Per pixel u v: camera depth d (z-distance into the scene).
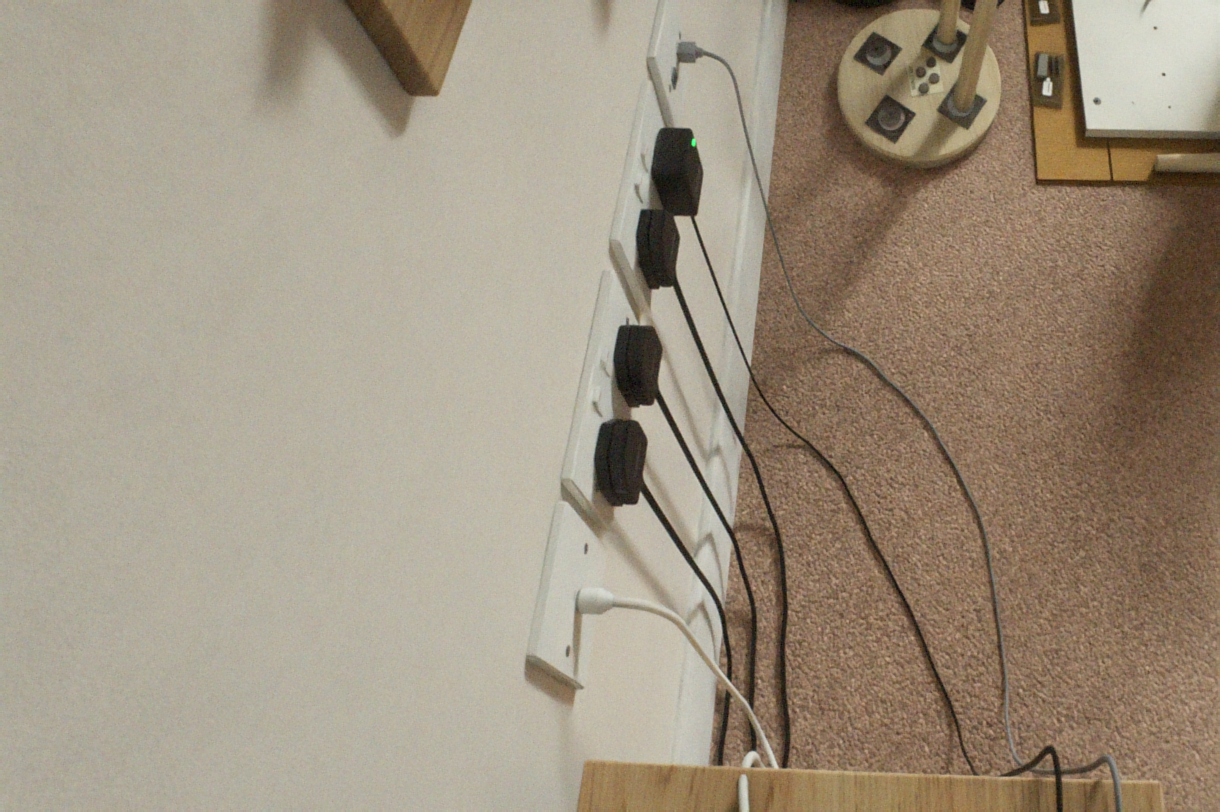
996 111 1.316
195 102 0.271
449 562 0.403
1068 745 0.924
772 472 1.069
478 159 0.425
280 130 0.295
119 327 0.253
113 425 0.252
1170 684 0.950
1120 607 0.989
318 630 0.316
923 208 1.253
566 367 0.544
